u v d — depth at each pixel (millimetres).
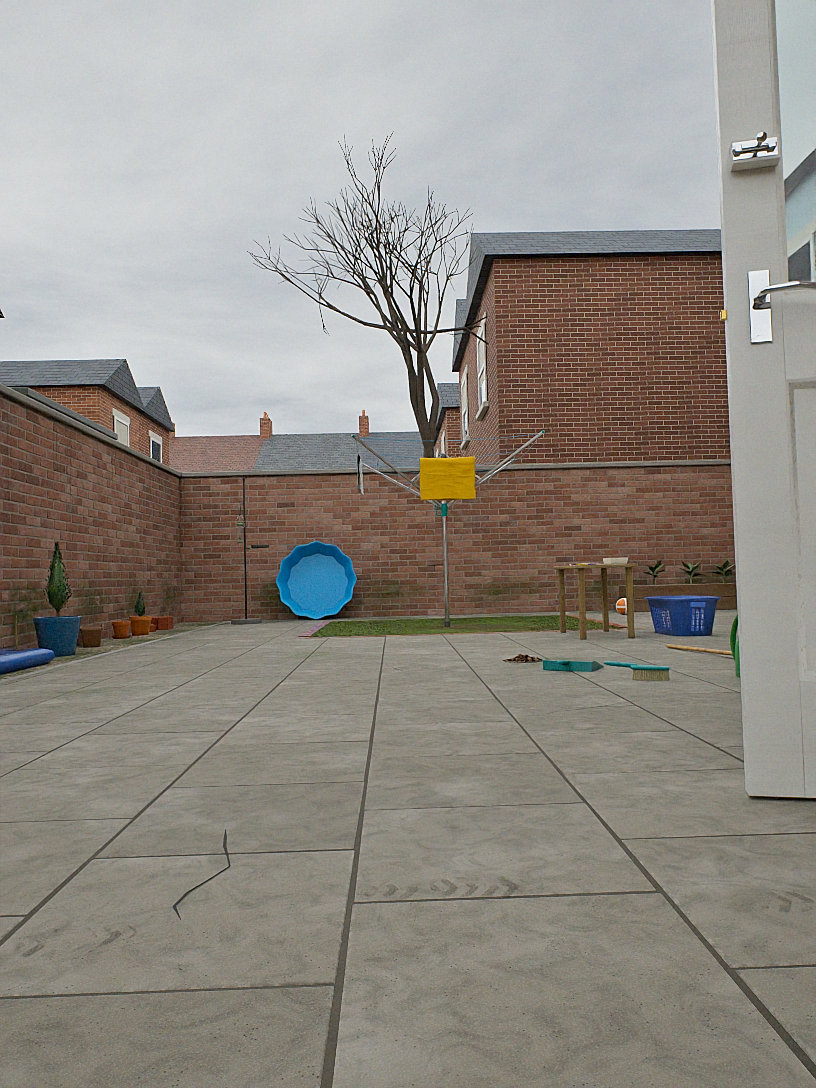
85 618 6552
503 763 1965
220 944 1022
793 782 1582
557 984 902
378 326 11785
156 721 2699
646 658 4240
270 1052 786
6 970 970
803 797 1609
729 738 2182
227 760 2080
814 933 1009
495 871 1252
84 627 6437
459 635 6226
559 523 9662
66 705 3111
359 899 1158
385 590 9574
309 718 2678
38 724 2702
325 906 1133
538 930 1039
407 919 1082
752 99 1645
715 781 1746
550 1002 865
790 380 1611
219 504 9568
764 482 1614
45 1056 789
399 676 3743
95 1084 743
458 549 9618
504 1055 773
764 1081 723
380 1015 848
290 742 2292
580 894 1157
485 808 1587
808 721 1580
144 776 1929
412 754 2089
